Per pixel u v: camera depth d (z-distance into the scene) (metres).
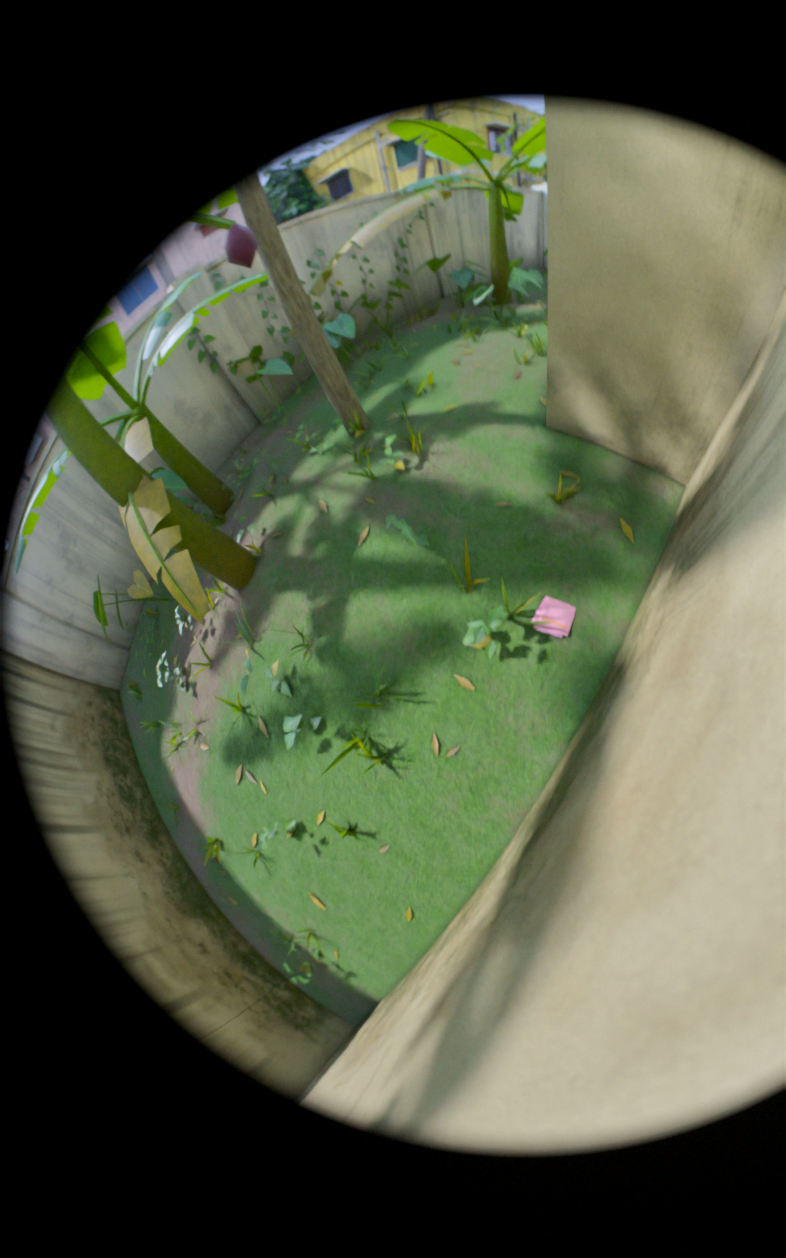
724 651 0.255
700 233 0.213
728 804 0.139
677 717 0.287
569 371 0.912
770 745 0.132
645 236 0.299
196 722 0.874
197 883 0.568
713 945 0.070
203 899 0.512
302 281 0.842
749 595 0.247
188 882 0.512
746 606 0.245
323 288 0.916
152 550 0.444
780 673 0.155
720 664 0.251
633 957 0.104
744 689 0.191
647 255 0.360
